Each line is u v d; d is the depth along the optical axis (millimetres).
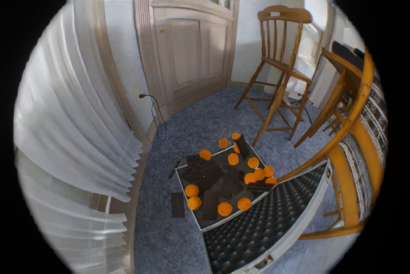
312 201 108
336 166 153
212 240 221
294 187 256
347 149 115
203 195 415
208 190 432
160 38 404
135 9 186
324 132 773
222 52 795
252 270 52
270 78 995
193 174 405
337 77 542
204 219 341
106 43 172
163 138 707
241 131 755
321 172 170
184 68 661
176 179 530
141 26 282
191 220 394
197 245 309
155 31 355
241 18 581
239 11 518
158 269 190
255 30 659
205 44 624
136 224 346
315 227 217
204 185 401
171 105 788
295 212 130
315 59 675
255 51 857
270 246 87
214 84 1010
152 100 645
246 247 125
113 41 208
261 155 621
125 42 276
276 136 726
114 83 286
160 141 691
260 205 323
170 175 499
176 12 326
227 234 232
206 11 401
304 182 222
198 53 657
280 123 829
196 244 312
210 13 433
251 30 670
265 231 141
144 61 430
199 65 732
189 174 406
